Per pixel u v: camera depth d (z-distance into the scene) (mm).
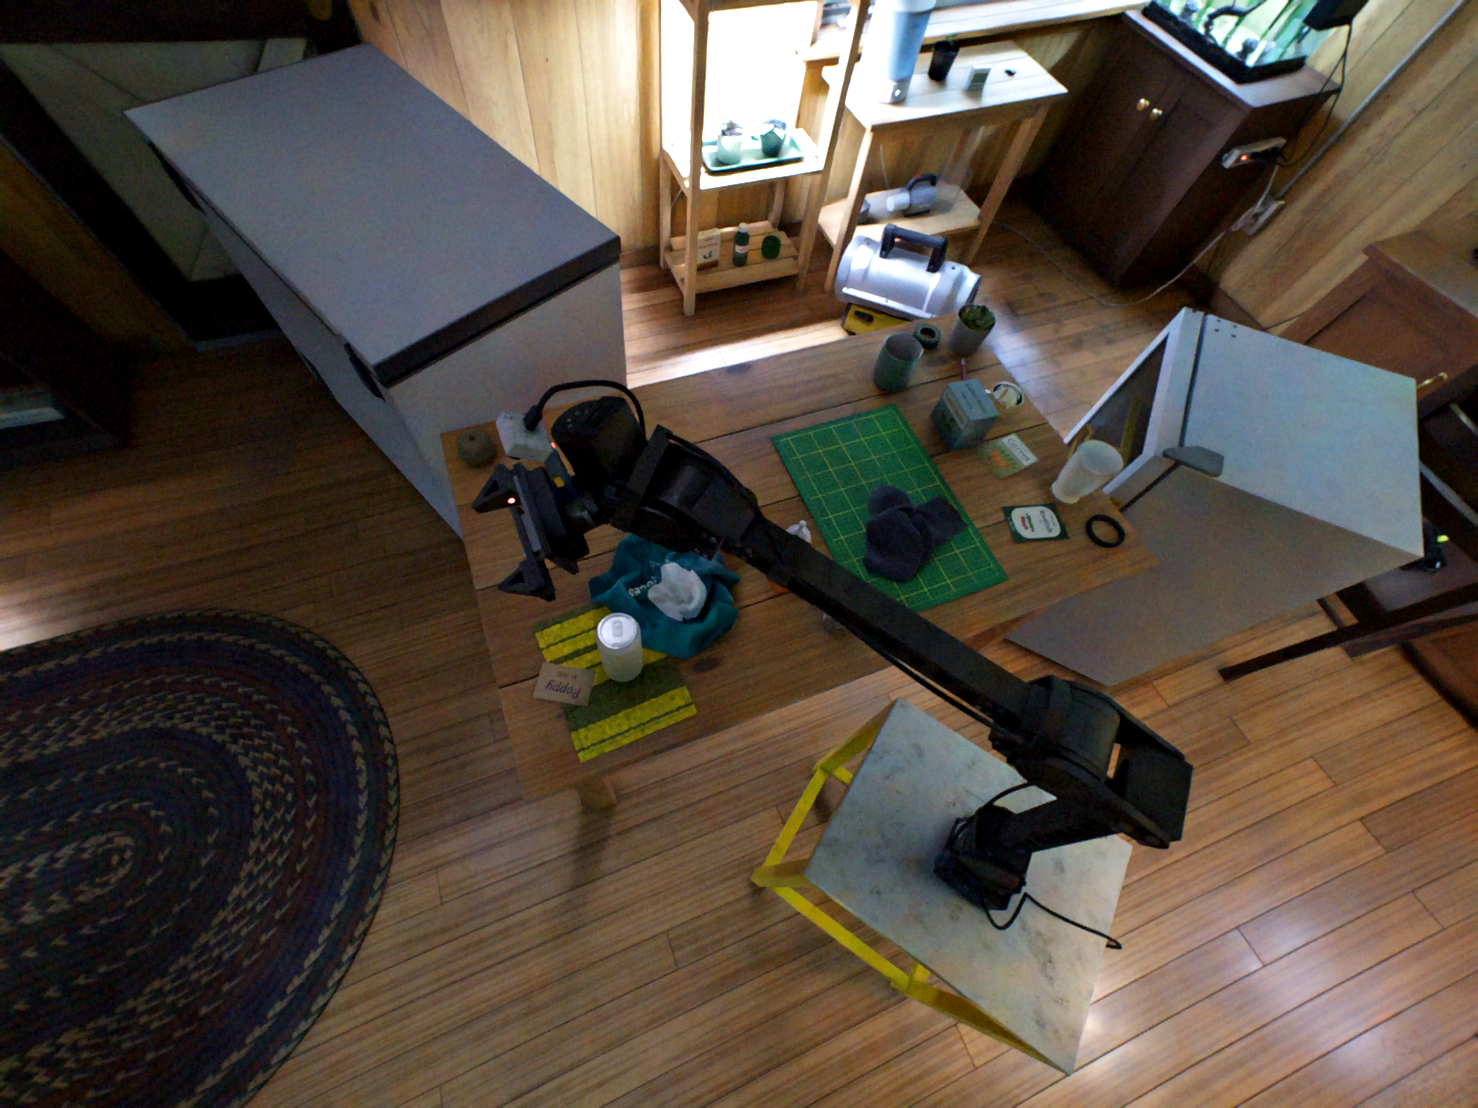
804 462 1269
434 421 1368
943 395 1290
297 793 1584
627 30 1914
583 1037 1397
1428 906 1660
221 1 1585
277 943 1438
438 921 1481
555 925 1493
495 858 1550
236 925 1450
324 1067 1350
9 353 1703
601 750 976
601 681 1028
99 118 1699
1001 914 946
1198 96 2254
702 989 1453
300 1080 1339
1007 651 1909
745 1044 1411
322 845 1533
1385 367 1820
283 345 2287
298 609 1819
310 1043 1366
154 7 1561
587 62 1945
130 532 1897
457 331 1249
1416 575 1590
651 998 1438
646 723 1000
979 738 1776
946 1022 1458
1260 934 1595
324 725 1665
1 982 1389
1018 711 529
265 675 1717
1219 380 1303
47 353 1832
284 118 1502
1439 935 1632
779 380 1375
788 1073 1393
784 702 1036
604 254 1396
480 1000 1416
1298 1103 1447
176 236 1968
